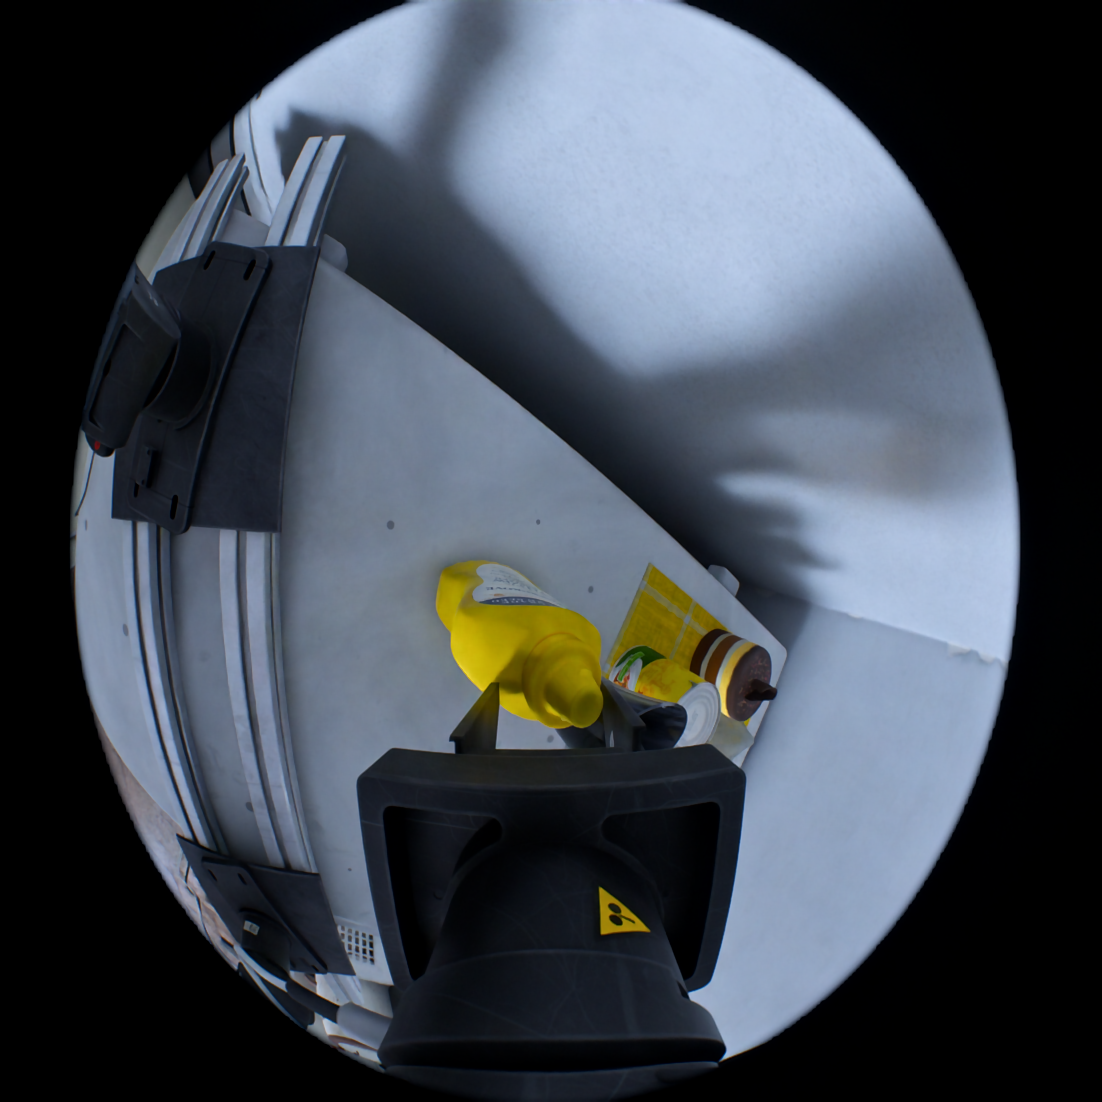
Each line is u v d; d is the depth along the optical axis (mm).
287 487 252
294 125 188
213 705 232
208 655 230
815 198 117
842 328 172
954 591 246
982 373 80
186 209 227
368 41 98
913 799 269
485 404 310
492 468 318
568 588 359
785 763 502
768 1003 249
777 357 234
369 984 904
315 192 194
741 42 54
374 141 215
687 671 333
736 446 367
